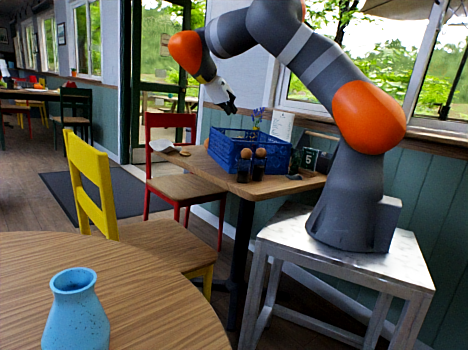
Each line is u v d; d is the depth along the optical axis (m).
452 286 1.185
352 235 0.855
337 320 1.499
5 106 4.322
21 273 0.460
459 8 3.294
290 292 1.674
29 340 0.349
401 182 1.278
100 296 0.431
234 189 0.994
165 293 0.452
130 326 0.385
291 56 0.813
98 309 0.304
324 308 1.575
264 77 1.790
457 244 1.154
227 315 1.452
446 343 1.228
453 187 1.140
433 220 1.205
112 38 3.431
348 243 0.857
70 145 0.959
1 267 0.468
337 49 0.801
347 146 0.902
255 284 0.946
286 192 1.036
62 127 3.663
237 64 1.949
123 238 1.161
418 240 1.256
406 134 1.195
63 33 4.867
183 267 1.022
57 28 5.083
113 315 0.399
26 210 2.271
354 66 0.795
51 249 0.529
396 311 1.363
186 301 0.441
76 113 4.918
